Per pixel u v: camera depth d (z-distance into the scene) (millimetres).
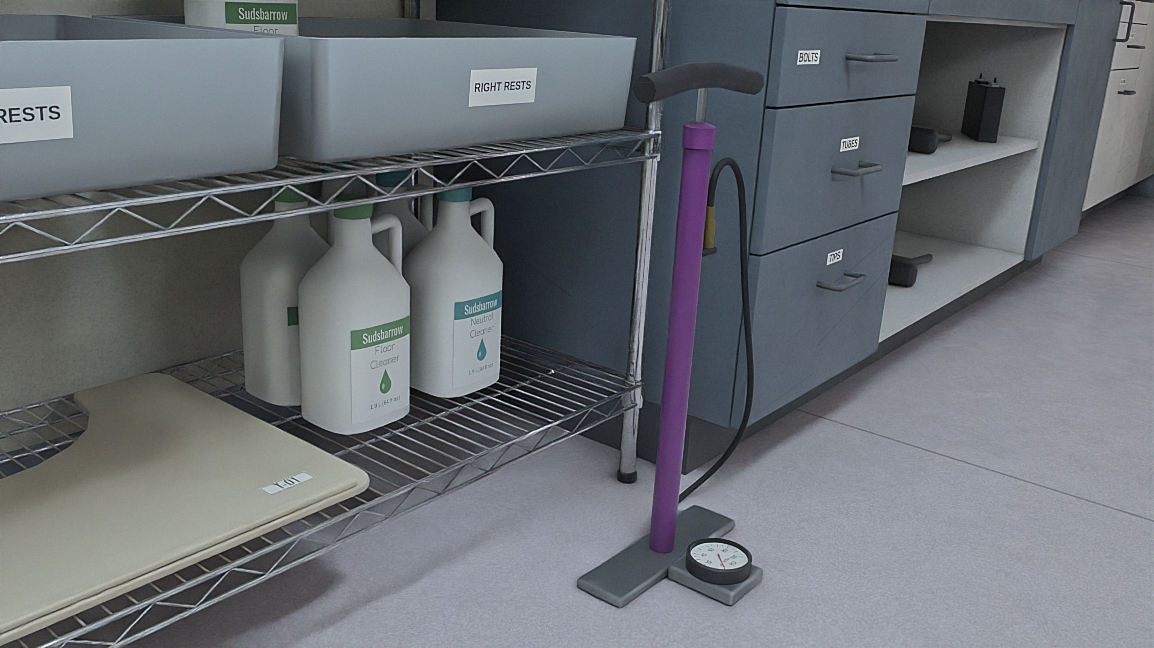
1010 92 2535
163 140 845
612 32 1462
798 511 1460
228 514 1028
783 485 1537
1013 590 1286
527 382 1463
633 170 1490
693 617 1196
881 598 1254
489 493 1462
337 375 1212
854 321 1721
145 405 1272
